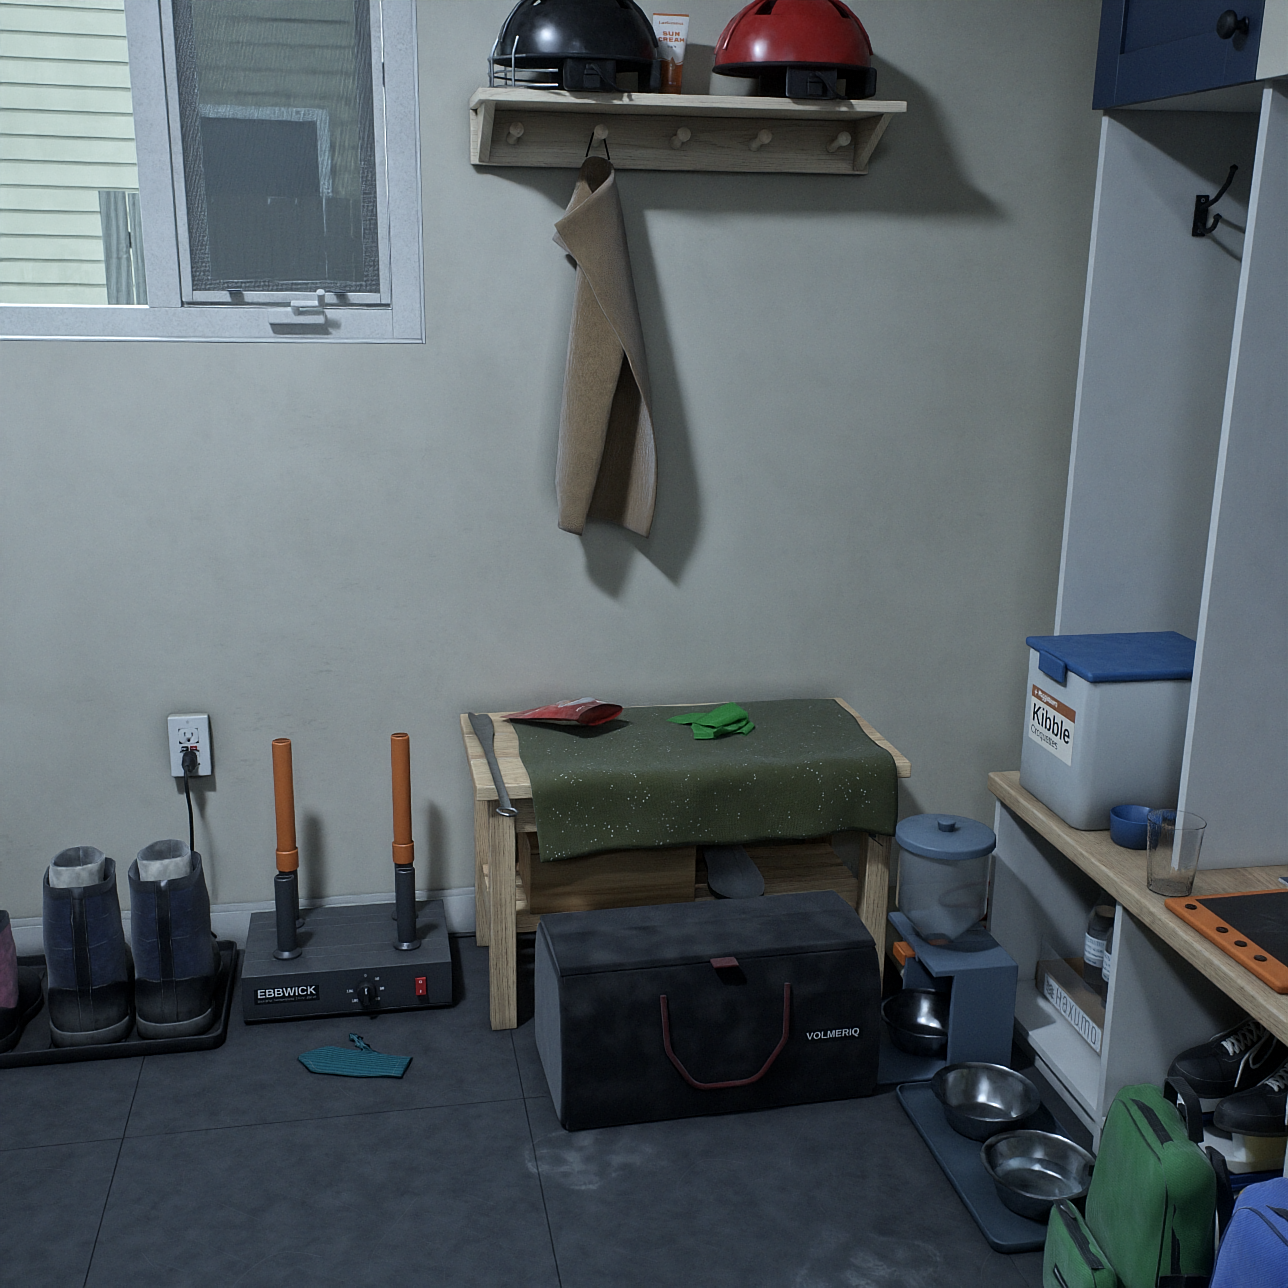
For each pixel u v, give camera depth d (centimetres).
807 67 243.6
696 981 229.1
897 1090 238.6
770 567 288.2
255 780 279.9
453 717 284.0
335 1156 222.5
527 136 257.3
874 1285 196.9
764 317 275.3
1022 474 293.1
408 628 277.8
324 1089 239.9
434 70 253.7
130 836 278.2
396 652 278.6
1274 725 211.5
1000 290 282.5
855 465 286.1
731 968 230.6
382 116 260.7
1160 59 208.6
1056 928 263.2
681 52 253.6
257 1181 216.6
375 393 265.6
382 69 258.8
